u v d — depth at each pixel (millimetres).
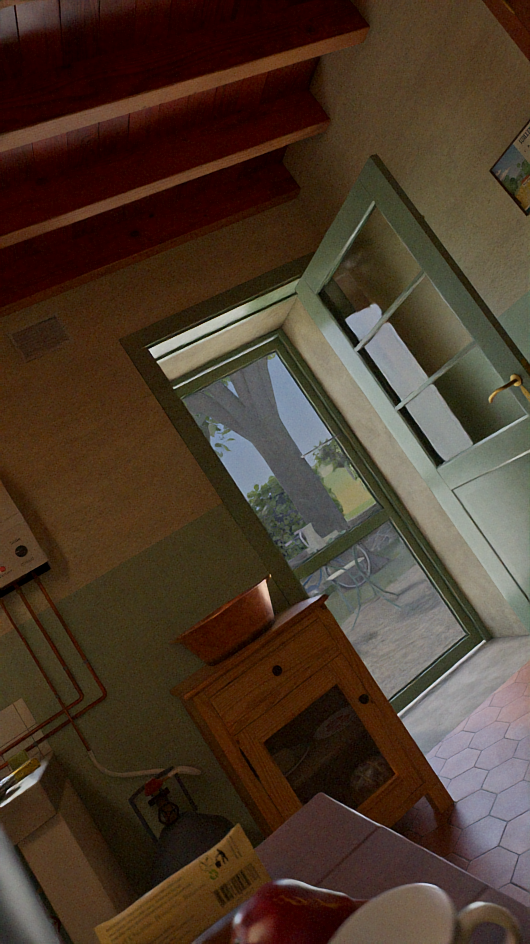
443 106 2234
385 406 2973
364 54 2402
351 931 370
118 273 2788
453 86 2164
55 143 2168
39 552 2185
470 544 3025
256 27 2169
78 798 2112
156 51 2024
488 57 2015
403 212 2319
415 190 2524
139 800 2213
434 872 462
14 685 2215
